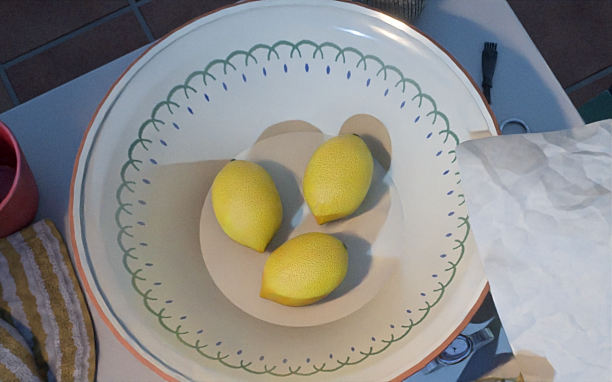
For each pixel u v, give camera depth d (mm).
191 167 982
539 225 863
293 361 898
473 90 921
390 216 991
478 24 1062
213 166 998
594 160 881
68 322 968
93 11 1875
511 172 883
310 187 953
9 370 919
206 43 949
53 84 1833
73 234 884
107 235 902
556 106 1035
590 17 1867
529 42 1056
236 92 981
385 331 906
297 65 978
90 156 912
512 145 898
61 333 963
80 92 1042
